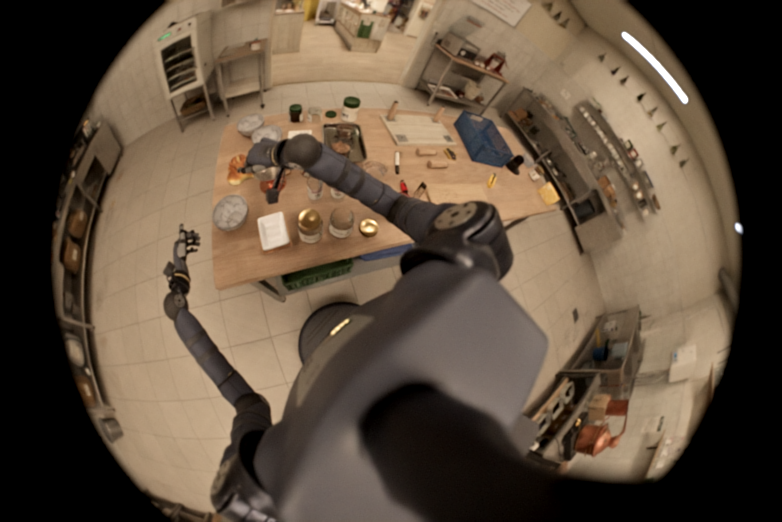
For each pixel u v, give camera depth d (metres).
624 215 2.190
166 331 0.890
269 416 0.321
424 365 0.129
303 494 0.071
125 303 0.724
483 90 3.027
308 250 0.641
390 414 0.095
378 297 0.333
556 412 1.449
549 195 1.160
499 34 1.753
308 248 0.643
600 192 2.177
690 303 0.897
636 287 2.116
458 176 0.977
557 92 2.491
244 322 1.174
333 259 0.671
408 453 0.060
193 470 0.487
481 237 0.227
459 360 0.137
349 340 0.191
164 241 1.058
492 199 1.008
